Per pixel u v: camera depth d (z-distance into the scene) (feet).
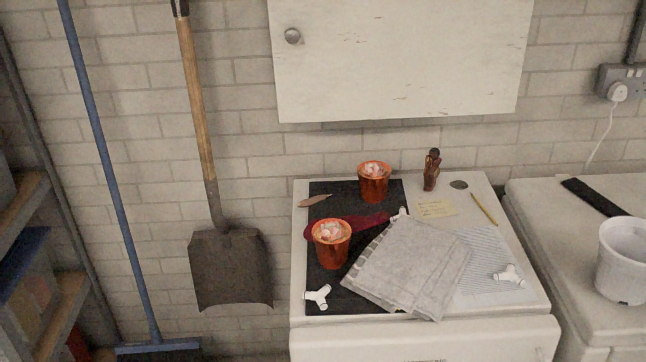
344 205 4.527
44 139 4.785
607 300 3.589
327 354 3.414
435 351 3.434
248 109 4.683
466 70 3.803
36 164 4.934
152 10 4.160
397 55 3.723
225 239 5.297
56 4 4.104
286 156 4.974
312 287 3.741
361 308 3.563
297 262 3.980
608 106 4.777
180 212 5.309
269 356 6.593
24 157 4.886
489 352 3.460
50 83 4.478
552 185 4.736
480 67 3.793
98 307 5.995
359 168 4.544
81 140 4.804
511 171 5.154
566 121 4.854
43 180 4.759
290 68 3.753
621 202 4.490
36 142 4.638
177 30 3.974
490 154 5.034
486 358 3.496
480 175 4.852
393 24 3.595
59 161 4.923
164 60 4.399
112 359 6.232
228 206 5.285
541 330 3.386
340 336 3.406
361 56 3.719
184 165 4.994
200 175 5.064
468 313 3.546
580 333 3.606
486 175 5.171
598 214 4.368
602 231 3.618
